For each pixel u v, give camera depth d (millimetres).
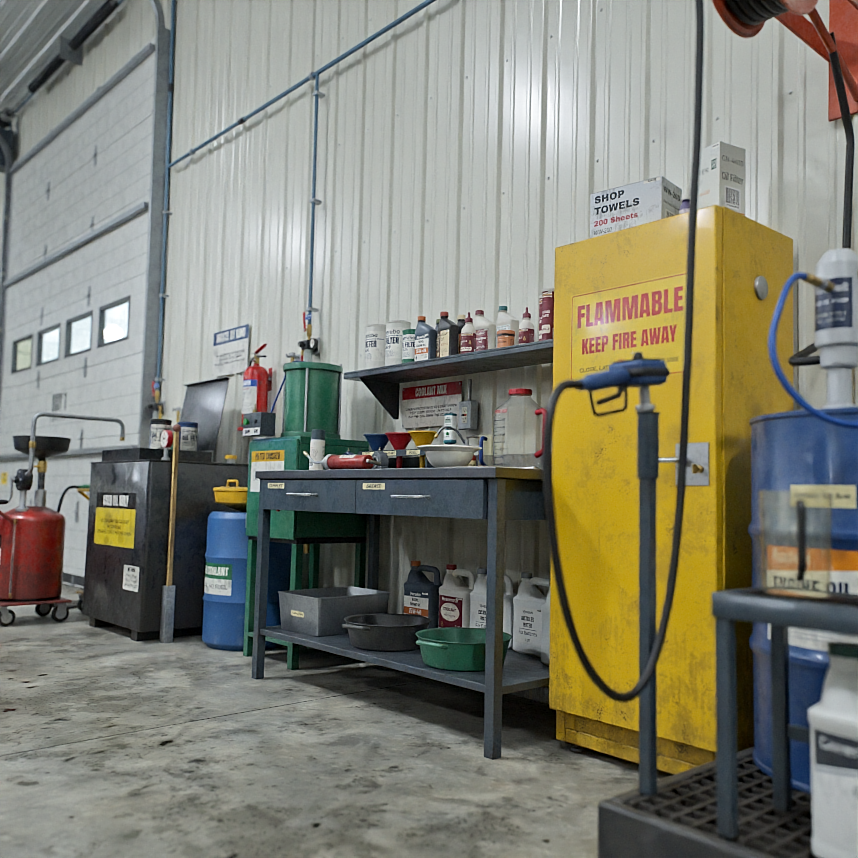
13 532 5006
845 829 1529
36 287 8333
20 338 8596
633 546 2507
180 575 4590
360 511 3144
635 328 2554
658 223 2521
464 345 3506
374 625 3148
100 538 4921
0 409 8957
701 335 2389
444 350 3628
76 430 7263
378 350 4028
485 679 2629
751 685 2402
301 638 3424
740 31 2247
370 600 3654
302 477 3437
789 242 2675
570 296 2752
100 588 4869
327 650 3276
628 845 1778
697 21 1971
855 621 1502
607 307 2637
